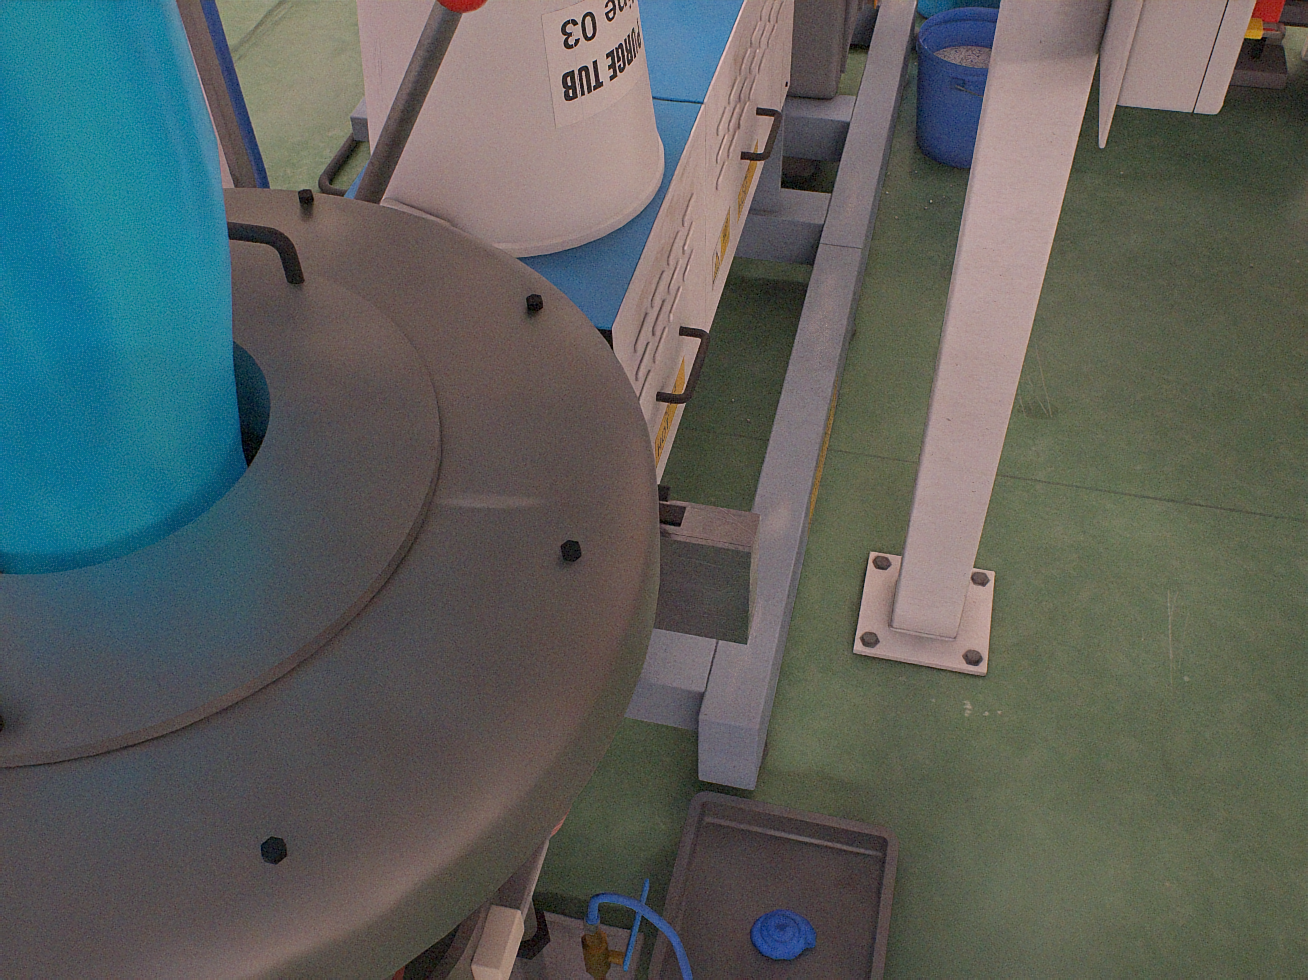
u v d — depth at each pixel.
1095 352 2.427
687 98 1.520
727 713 1.673
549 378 0.821
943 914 1.689
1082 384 2.368
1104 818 1.777
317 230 0.936
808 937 1.650
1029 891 1.708
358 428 0.758
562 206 1.297
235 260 0.894
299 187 2.869
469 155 1.250
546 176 1.270
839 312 2.216
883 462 2.247
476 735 0.645
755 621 1.773
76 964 0.573
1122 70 1.092
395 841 0.616
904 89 3.081
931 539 1.822
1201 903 1.690
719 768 1.751
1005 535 2.127
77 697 0.642
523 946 1.447
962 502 1.753
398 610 0.697
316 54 3.270
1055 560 2.088
